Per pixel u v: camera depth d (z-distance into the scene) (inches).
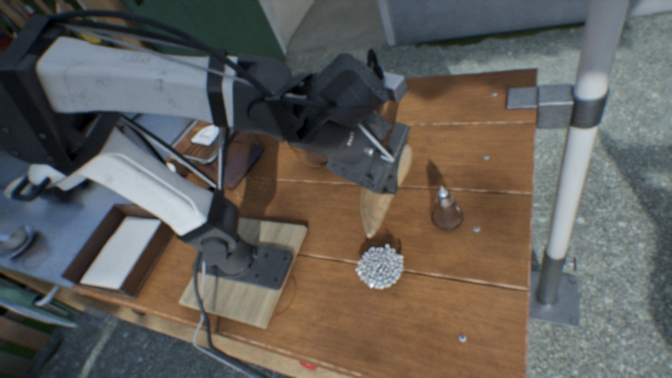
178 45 15.94
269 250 26.19
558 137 66.37
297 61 115.81
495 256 21.48
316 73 16.86
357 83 15.55
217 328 24.78
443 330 19.95
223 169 21.93
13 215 43.69
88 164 17.41
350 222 26.51
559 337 47.66
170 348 66.39
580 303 49.22
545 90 27.38
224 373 60.00
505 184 24.18
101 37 15.30
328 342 21.66
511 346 18.43
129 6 75.88
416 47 98.60
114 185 18.83
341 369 20.52
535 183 62.28
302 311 23.45
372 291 22.70
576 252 53.34
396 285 22.42
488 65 84.60
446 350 19.30
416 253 23.28
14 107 14.21
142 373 65.15
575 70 74.83
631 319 46.28
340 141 18.06
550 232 39.08
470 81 31.44
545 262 43.16
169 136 42.82
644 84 67.18
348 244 25.41
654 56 70.32
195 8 88.55
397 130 19.98
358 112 16.24
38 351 76.74
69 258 34.91
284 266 24.90
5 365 68.61
